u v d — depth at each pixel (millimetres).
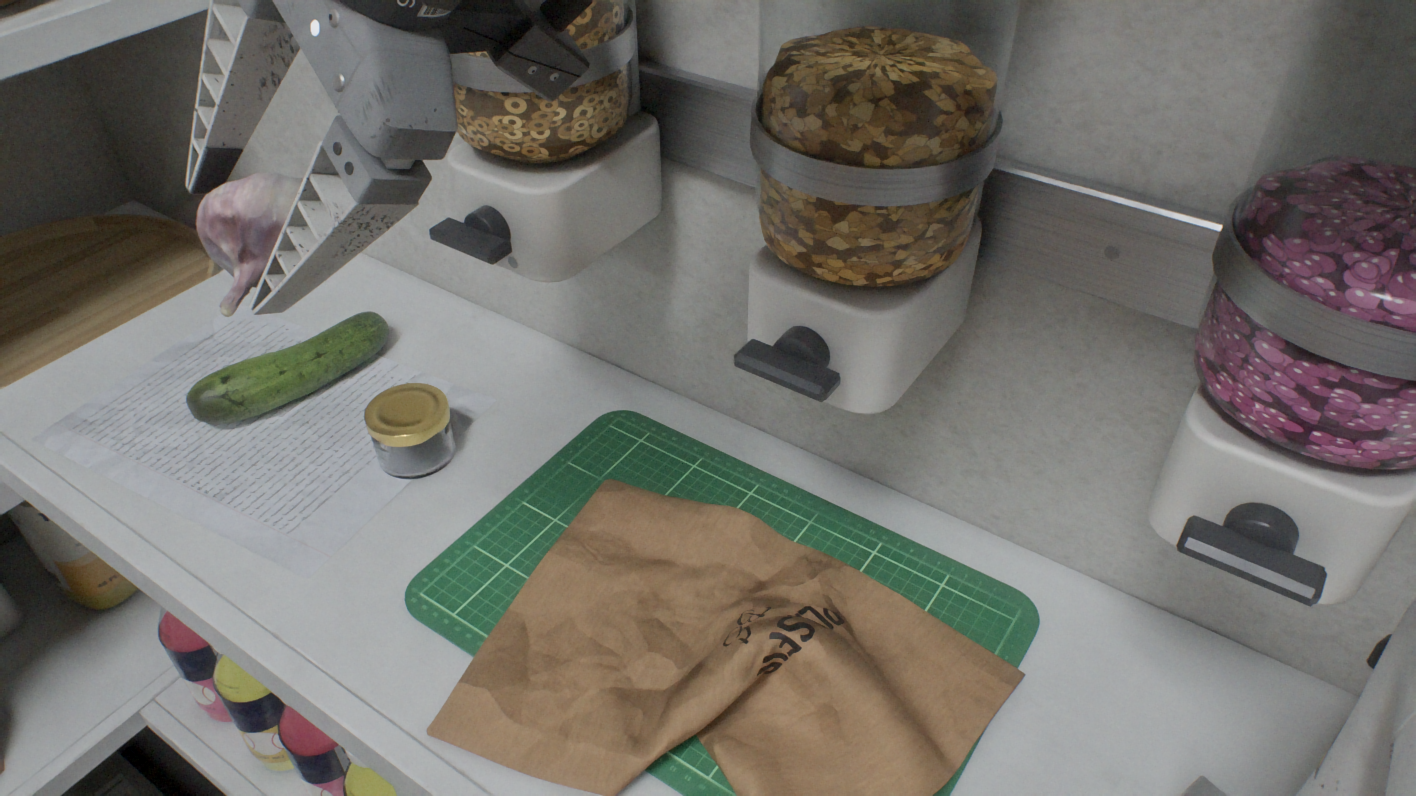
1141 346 562
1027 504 673
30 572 1230
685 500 709
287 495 739
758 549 681
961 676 604
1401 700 292
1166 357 556
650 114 657
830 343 507
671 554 682
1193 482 430
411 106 322
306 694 612
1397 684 311
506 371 848
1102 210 517
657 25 635
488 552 691
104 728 1066
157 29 990
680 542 684
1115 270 531
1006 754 576
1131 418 591
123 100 1116
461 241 595
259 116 399
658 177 665
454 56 542
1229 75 461
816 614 609
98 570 1143
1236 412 407
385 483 748
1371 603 565
